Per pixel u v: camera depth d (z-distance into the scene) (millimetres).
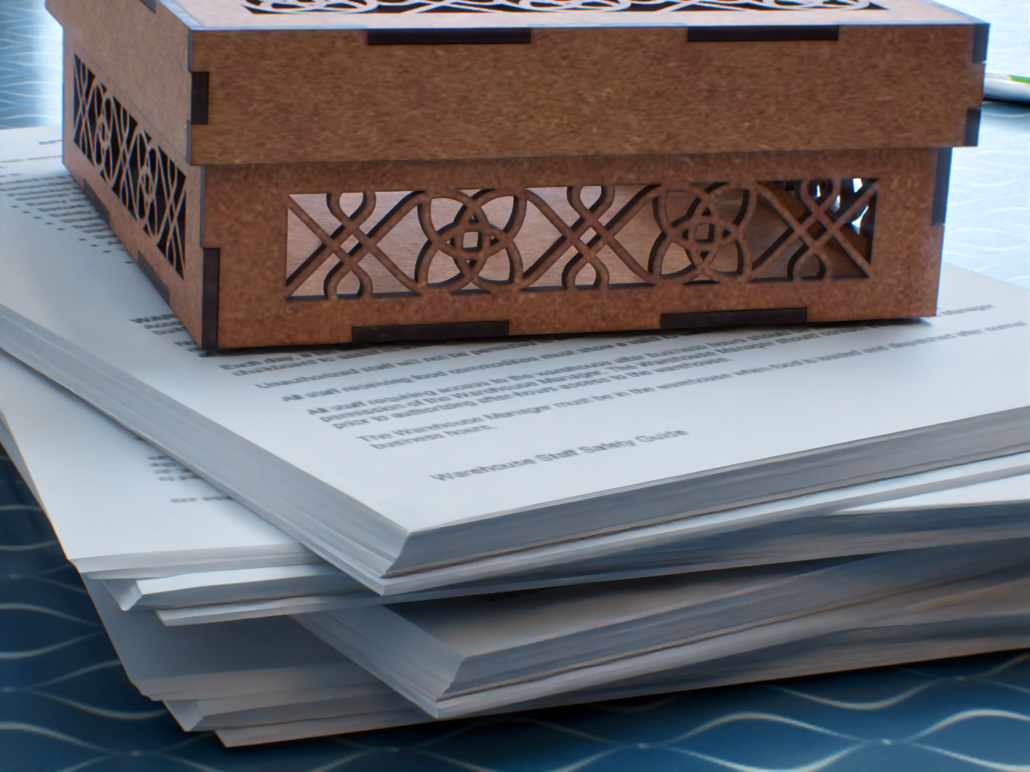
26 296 591
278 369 551
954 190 944
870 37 576
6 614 551
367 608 507
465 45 549
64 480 518
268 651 511
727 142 573
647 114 565
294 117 542
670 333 589
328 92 543
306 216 553
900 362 577
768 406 544
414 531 471
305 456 502
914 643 547
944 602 548
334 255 616
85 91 663
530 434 521
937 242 600
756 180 582
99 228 647
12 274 606
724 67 568
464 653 486
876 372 569
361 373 551
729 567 520
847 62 576
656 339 584
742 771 500
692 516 510
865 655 543
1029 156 1001
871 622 539
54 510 503
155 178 589
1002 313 617
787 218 587
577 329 579
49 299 589
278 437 511
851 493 527
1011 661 555
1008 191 946
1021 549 565
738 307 589
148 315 582
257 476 506
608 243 575
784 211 586
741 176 580
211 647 511
